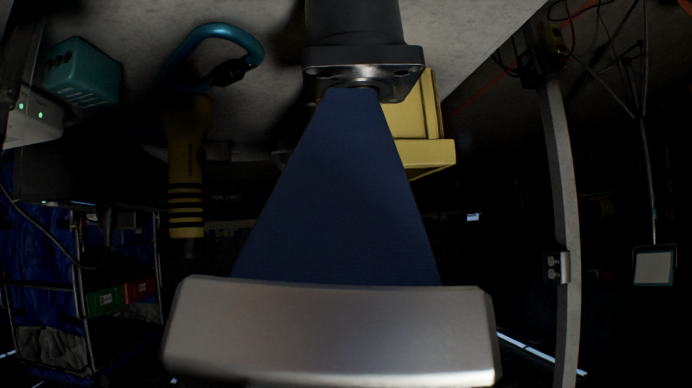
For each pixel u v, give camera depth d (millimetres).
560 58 991
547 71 1021
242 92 360
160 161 641
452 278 12128
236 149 605
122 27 209
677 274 4390
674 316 4306
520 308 10014
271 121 468
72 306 1732
